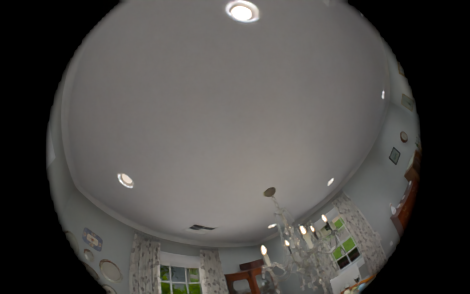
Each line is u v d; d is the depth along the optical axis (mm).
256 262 1409
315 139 700
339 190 1606
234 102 469
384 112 872
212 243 1576
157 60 288
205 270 1007
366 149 1293
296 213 1584
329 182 1312
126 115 366
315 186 1159
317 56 366
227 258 1507
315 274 858
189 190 714
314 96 510
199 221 1006
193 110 451
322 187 1276
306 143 699
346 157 1045
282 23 259
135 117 388
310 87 476
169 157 548
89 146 331
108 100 282
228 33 288
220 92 433
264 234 1915
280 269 1444
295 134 635
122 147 439
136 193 643
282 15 226
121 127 384
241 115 509
